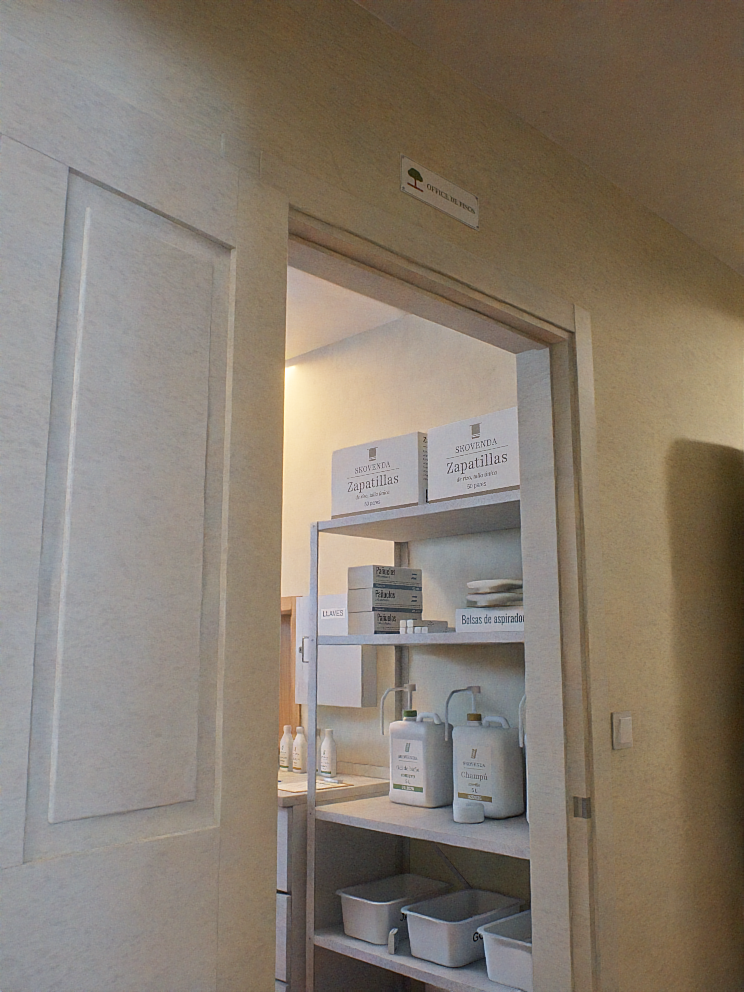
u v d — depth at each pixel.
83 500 1.047
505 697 2.729
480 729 2.574
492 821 2.459
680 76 1.892
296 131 1.519
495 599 2.375
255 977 1.168
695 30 1.748
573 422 2.032
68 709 0.999
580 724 1.908
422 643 2.446
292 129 1.512
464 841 2.255
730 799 2.357
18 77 1.028
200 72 1.384
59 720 0.989
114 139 1.135
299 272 2.887
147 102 1.305
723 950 2.228
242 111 1.436
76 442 1.048
